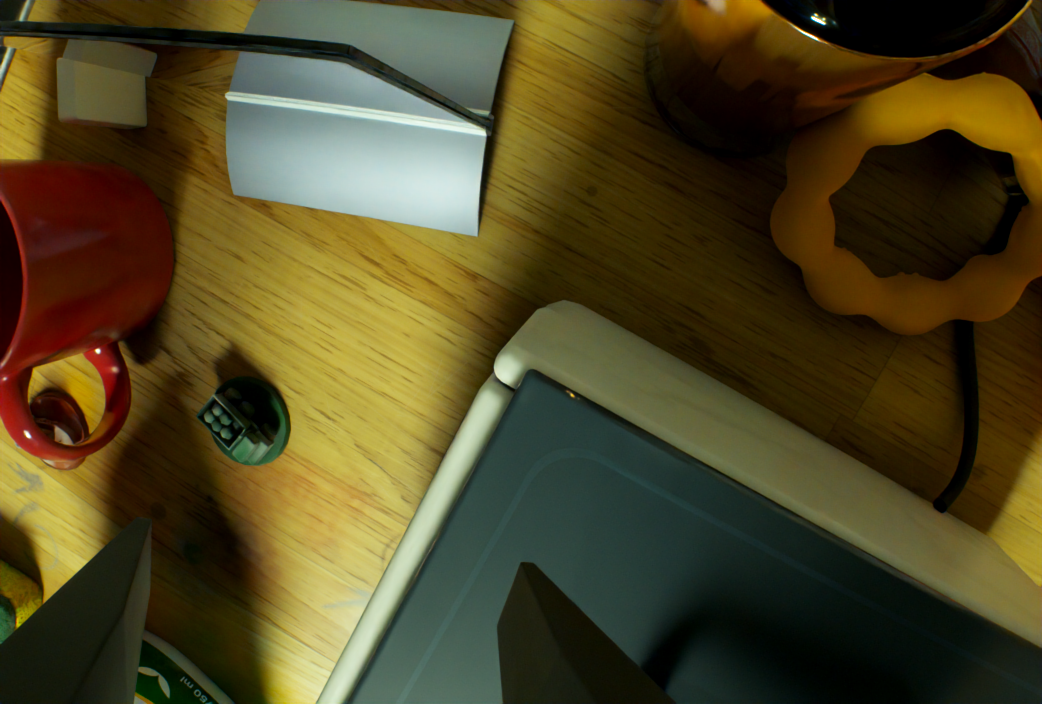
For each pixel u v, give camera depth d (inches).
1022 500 11.81
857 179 11.47
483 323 12.66
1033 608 8.06
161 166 13.04
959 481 11.08
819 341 11.94
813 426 12.16
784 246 10.53
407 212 12.38
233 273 13.14
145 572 2.92
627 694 2.66
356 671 8.04
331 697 8.16
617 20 11.62
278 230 12.91
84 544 14.55
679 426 7.59
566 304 11.24
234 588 14.14
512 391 7.41
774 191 11.69
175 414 13.74
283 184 12.50
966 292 10.42
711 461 7.19
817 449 10.39
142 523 2.92
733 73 6.47
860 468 10.80
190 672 14.18
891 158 11.34
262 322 13.20
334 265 12.86
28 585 14.62
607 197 12.07
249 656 14.36
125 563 2.65
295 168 12.26
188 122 12.84
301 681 14.27
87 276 10.83
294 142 12.04
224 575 14.13
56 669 2.05
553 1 11.71
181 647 14.57
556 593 3.21
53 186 10.53
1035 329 11.37
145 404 13.80
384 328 12.91
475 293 12.60
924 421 11.88
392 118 11.57
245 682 14.47
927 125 8.60
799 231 10.23
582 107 11.91
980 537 10.73
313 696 14.29
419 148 11.73
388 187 12.13
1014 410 11.62
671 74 9.33
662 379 9.41
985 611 7.03
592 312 11.43
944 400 11.78
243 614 14.21
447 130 11.59
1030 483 11.75
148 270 12.45
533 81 11.95
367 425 13.22
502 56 11.51
